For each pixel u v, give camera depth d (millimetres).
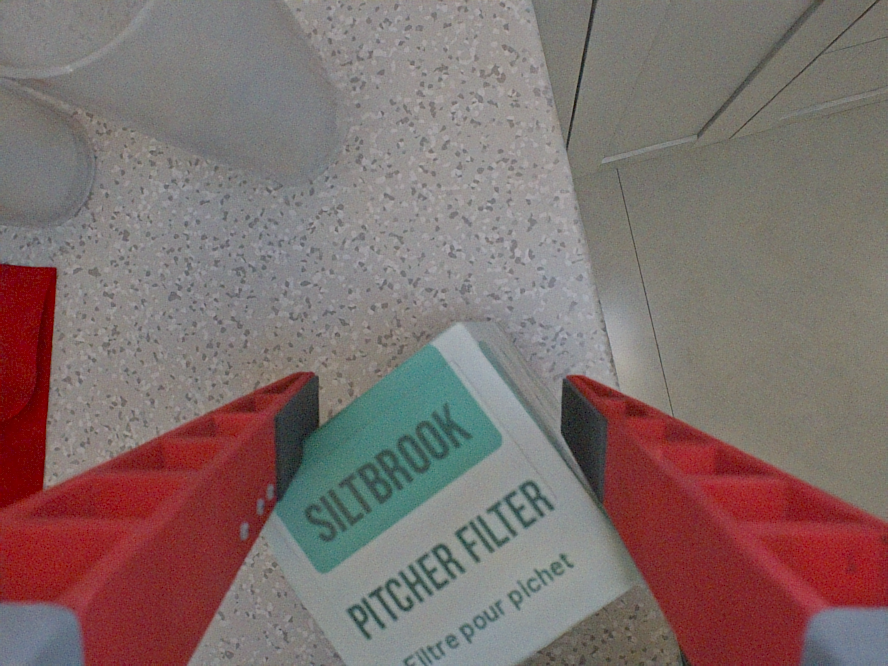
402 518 137
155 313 294
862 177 1095
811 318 1110
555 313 270
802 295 1111
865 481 1103
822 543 71
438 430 135
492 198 273
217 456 93
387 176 279
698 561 78
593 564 132
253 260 288
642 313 1147
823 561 71
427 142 276
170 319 293
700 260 1133
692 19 550
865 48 713
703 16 549
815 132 1104
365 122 280
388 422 137
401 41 277
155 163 293
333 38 281
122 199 296
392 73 278
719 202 1127
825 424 1110
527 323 272
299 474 140
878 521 73
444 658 136
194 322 292
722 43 622
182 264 292
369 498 138
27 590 71
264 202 286
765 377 1122
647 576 97
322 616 140
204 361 292
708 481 86
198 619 82
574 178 1057
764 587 62
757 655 64
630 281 1149
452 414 135
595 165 995
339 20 280
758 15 573
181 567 76
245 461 101
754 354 1123
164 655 72
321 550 139
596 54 558
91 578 58
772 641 61
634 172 1145
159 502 86
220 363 291
